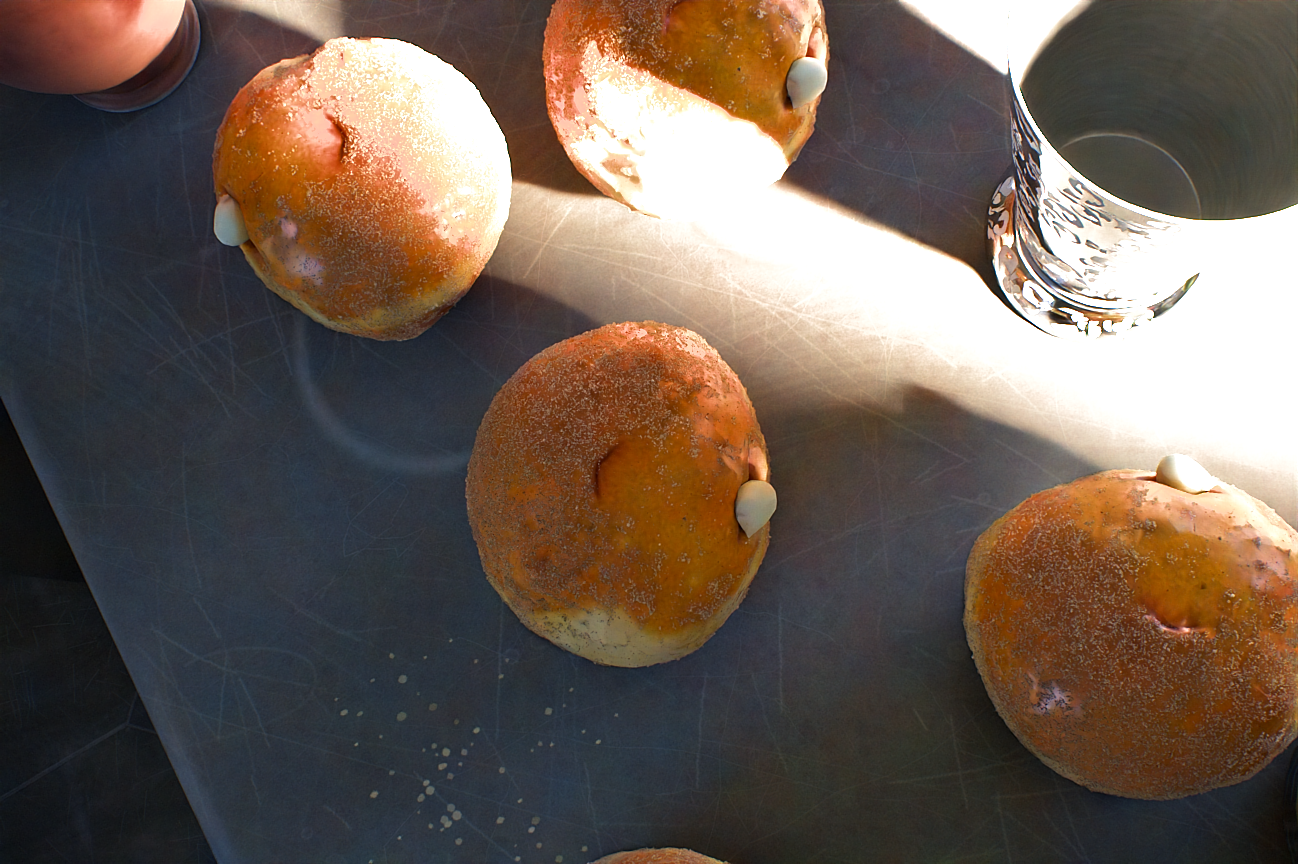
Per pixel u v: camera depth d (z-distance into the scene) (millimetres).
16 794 1353
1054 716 358
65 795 1348
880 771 406
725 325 441
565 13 418
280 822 418
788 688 414
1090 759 360
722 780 409
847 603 418
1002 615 368
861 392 432
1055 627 358
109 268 464
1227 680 351
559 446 378
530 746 417
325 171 402
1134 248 345
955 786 403
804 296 440
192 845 1326
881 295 438
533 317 447
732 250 446
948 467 424
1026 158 347
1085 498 370
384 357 448
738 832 406
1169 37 386
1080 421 424
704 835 406
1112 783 364
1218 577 354
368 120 404
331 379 448
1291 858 391
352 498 439
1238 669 351
